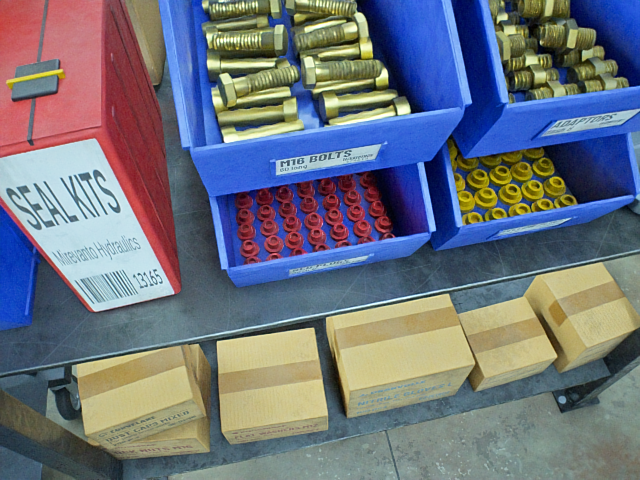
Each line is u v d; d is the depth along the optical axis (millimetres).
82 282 475
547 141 438
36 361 498
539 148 626
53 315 527
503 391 1175
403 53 455
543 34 475
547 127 397
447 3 351
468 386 1184
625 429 1355
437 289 538
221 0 551
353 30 473
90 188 383
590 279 1157
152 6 708
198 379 1064
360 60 483
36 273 553
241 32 512
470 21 381
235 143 340
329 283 545
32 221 394
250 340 1130
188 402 926
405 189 527
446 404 1161
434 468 1313
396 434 1365
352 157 394
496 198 593
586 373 1194
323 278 548
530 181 596
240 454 1106
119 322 522
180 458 1102
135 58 555
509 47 445
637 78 466
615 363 1166
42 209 387
